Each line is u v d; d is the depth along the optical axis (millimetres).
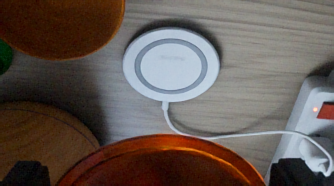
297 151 433
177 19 373
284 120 448
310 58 397
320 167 392
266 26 376
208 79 404
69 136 396
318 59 398
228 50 393
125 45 391
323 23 373
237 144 471
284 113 441
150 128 457
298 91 423
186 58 389
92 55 398
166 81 406
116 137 466
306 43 387
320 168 393
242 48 391
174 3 363
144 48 382
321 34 380
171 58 389
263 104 434
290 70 406
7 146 354
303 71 407
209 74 400
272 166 99
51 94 429
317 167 396
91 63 404
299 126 414
